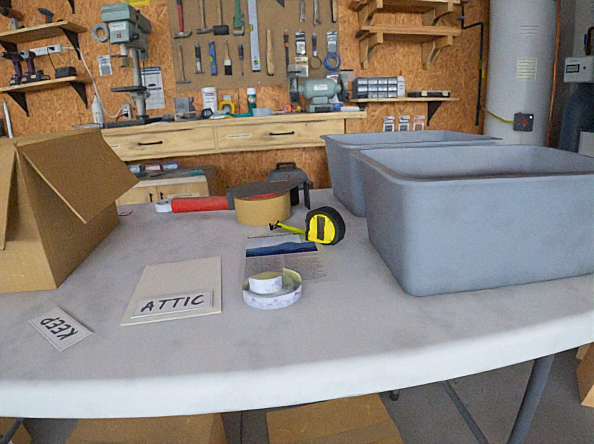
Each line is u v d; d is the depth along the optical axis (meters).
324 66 2.351
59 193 0.378
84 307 0.363
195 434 0.714
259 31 2.225
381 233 0.421
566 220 0.325
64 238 0.438
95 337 0.311
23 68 2.111
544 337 0.290
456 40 2.406
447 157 0.497
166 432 0.717
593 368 0.914
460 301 0.344
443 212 0.310
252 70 2.306
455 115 2.603
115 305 0.367
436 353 0.279
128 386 0.255
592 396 0.886
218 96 2.361
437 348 0.282
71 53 2.131
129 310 0.354
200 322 0.334
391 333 0.304
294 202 0.707
